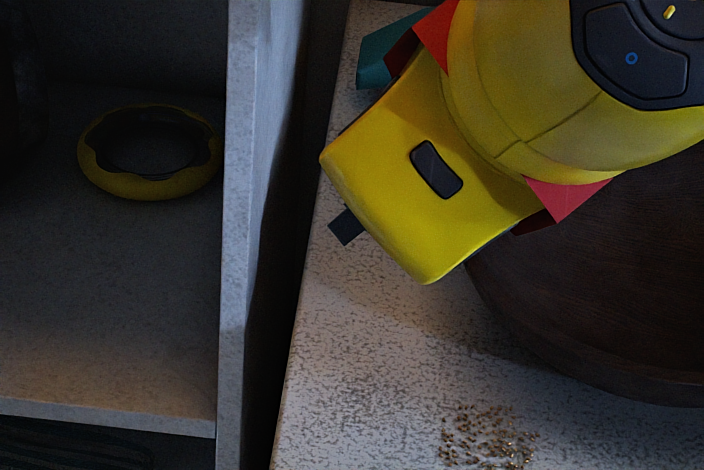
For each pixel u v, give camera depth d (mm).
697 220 1052
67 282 1159
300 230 1441
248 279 993
